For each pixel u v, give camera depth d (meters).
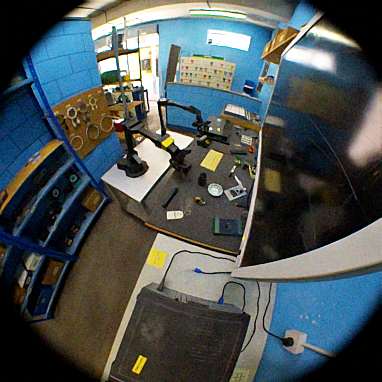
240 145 1.160
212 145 1.091
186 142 1.231
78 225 1.071
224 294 0.428
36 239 0.542
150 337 0.199
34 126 0.438
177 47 1.414
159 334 0.210
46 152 0.536
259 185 0.211
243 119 1.508
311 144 0.067
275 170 0.143
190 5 0.678
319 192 0.050
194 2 0.604
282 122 0.154
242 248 0.159
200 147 1.050
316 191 0.053
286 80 0.150
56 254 0.674
